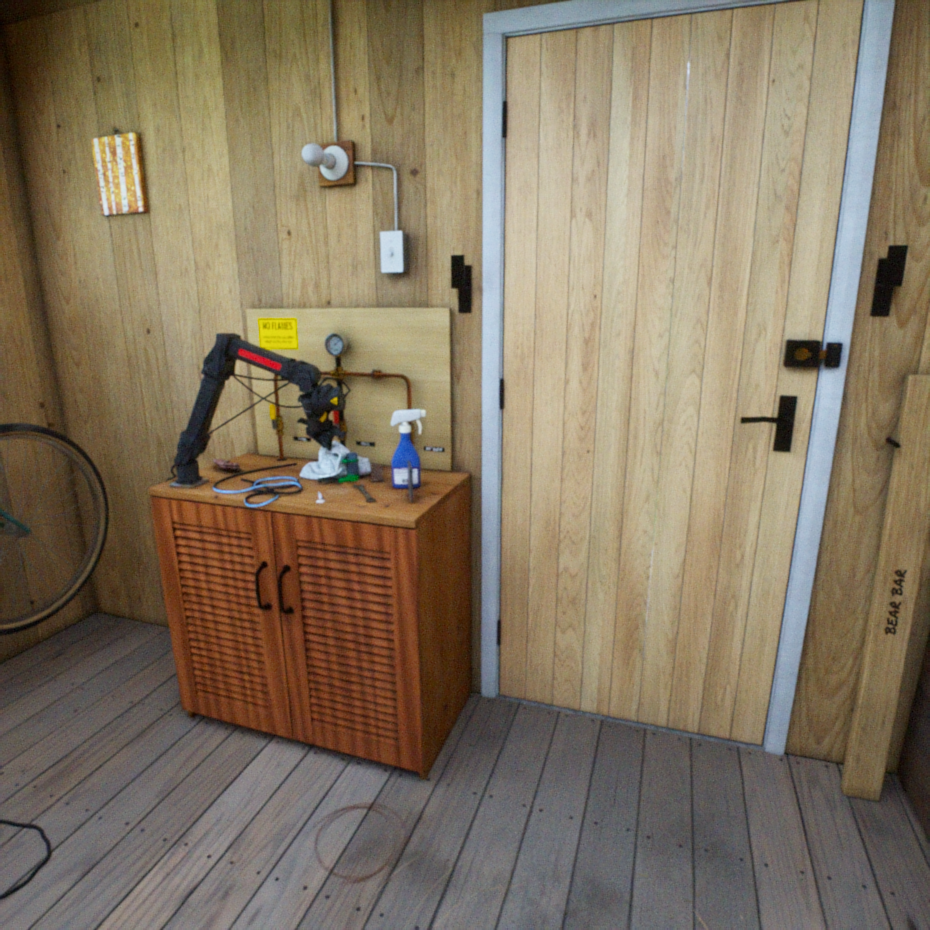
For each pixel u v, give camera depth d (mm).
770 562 1683
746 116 1445
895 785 1667
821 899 1345
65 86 2050
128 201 2058
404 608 1564
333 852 1483
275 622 1720
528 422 1812
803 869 1419
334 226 1856
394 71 1684
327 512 1566
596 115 1551
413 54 1657
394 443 1943
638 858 1461
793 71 1392
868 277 1443
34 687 2124
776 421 1532
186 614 1835
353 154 1766
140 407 2288
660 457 1714
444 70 1641
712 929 1284
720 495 1683
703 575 1753
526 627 1983
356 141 1769
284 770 1751
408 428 1697
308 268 1919
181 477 1752
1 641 2261
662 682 1876
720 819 1570
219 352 1637
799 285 1497
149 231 2081
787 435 1586
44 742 1851
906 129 1347
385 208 1790
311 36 1735
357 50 1703
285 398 2035
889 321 1451
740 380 1595
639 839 1515
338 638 1673
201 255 2036
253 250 1967
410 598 1550
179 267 2077
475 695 2093
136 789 1674
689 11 1427
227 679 1849
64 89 2054
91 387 2346
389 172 1760
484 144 1642
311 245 1897
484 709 2018
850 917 1299
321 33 1723
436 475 1866
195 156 1952
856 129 1370
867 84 1341
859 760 1604
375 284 1859
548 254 1675
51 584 2444
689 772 1734
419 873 1427
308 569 1641
